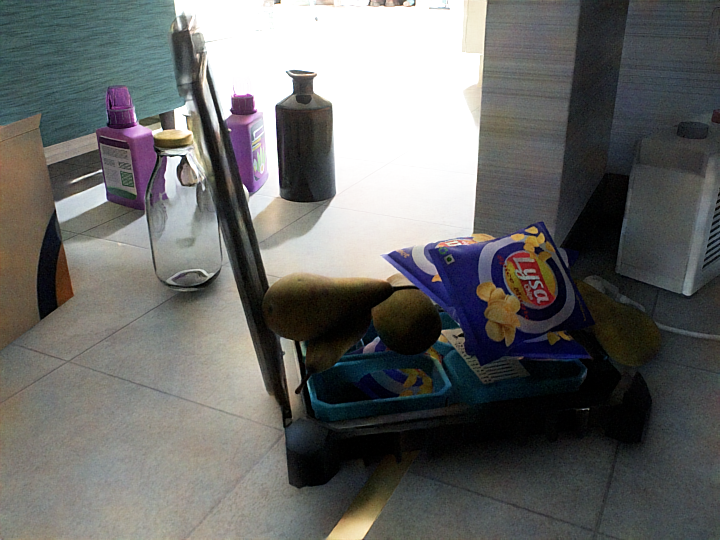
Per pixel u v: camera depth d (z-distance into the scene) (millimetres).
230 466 718
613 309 857
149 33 1670
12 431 773
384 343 762
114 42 1579
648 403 730
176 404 816
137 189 1395
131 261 1189
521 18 885
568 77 887
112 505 669
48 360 906
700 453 729
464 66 3041
